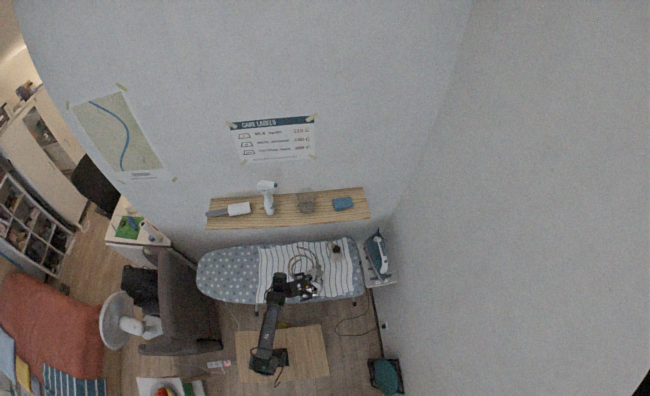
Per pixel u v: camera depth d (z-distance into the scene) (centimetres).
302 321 168.6
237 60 57.5
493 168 51.4
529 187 38.3
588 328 12.9
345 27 53.7
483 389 35.5
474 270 57.5
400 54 60.3
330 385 127.3
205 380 122.3
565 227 26.8
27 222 128.9
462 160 65.8
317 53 58.8
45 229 154.9
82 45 40.7
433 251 85.1
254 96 66.9
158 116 66.6
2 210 84.5
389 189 112.8
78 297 145.5
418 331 90.9
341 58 60.5
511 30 36.1
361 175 101.5
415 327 94.9
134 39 45.9
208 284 113.1
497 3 37.2
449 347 62.3
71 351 67.7
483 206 55.8
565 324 19.4
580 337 13.8
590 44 16.3
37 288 91.4
